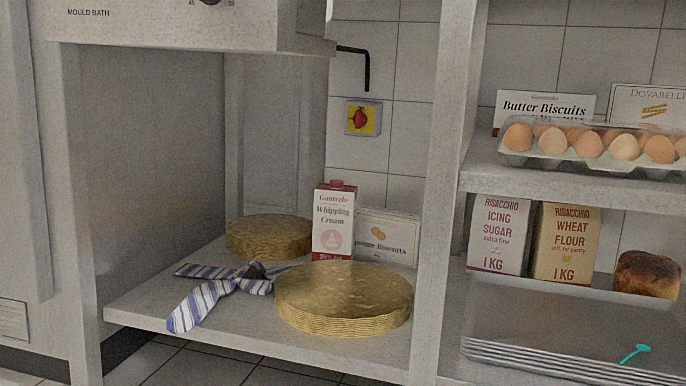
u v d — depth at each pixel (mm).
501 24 1253
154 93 1144
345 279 1058
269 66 1590
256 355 1232
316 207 1178
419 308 741
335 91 1408
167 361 1190
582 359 786
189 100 1279
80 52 928
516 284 1081
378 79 1367
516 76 1269
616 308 1005
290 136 1622
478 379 804
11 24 819
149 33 759
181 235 1314
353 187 1199
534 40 1240
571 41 1218
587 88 1231
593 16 1194
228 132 1433
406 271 1213
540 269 1144
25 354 1104
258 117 1638
